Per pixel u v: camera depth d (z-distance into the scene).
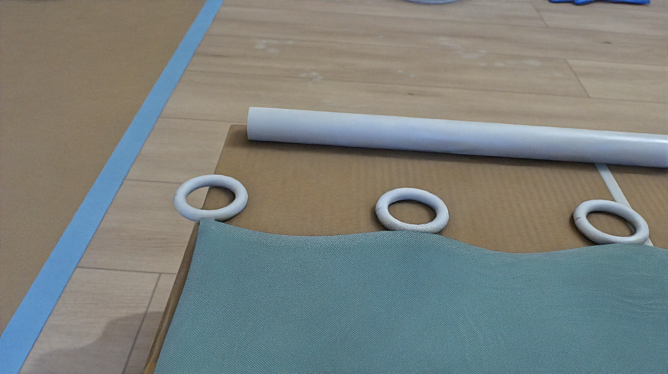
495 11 1.591
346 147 0.533
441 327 0.366
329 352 0.346
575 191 0.497
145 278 0.743
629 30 1.535
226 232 0.414
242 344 0.345
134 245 0.789
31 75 1.156
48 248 0.774
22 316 0.682
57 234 0.797
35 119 1.027
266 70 1.229
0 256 0.758
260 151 0.520
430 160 0.523
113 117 1.046
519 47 1.401
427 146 0.521
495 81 1.247
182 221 0.834
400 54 1.330
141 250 0.783
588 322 0.375
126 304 0.707
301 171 0.499
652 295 0.391
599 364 0.350
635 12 1.652
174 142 0.994
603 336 0.367
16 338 0.657
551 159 0.528
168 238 0.804
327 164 0.509
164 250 0.785
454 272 0.399
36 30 1.330
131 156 0.952
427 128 0.517
